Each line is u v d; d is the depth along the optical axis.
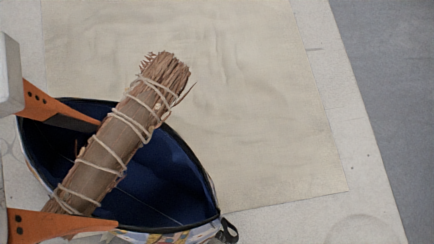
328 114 0.658
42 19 0.670
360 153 0.641
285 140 0.637
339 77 0.681
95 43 0.664
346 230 0.601
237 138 0.631
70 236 0.395
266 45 0.688
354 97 0.671
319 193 0.614
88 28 0.672
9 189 0.580
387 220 0.610
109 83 0.644
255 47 0.685
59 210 0.393
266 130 0.639
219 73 0.664
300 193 0.612
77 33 0.667
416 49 0.710
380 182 0.628
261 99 0.655
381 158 0.641
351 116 0.660
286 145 0.634
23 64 0.643
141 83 0.422
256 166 0.620
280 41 0.693
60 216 0.356
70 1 0.686
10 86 0.253
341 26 0.712
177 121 0.632
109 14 0.683
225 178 0.610
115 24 0.678
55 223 0.350
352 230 0.601
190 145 0.622
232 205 0.598
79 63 0.651
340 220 0.605
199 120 0.636
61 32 0.665
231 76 0.664
